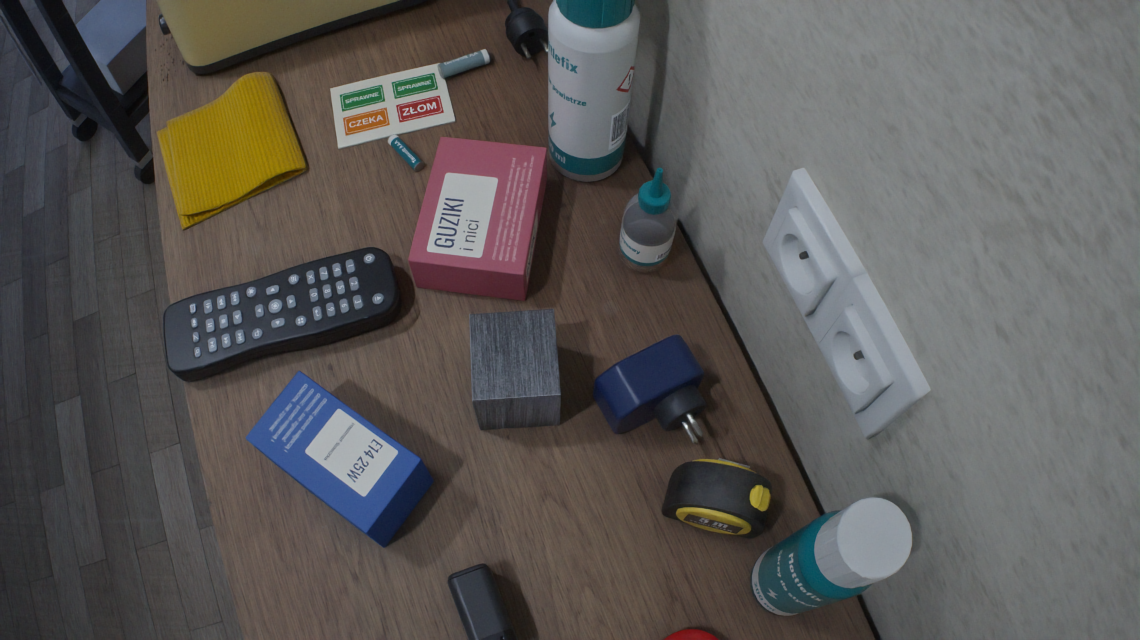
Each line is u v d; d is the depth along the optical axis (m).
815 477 0.605
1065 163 0.263
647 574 0.557
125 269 1.559
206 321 0.602
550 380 0.547
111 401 1.437
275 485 0.579
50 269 1.559
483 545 0.564
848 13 0.367
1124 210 0.238
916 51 0.329
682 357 0.563
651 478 0.586
